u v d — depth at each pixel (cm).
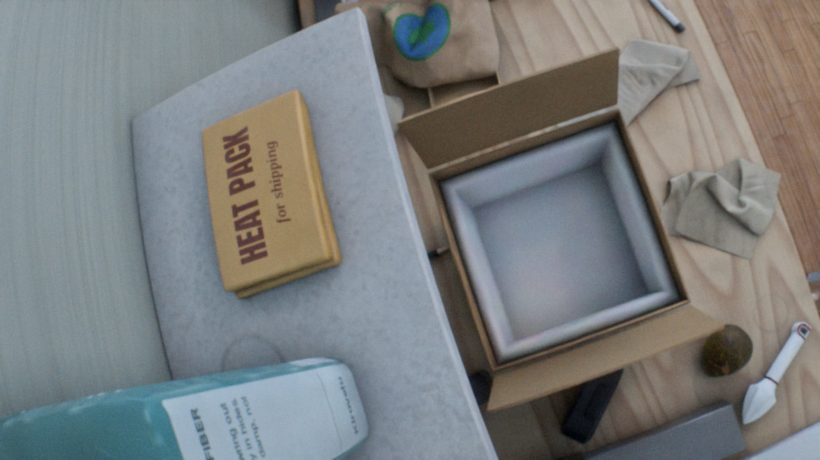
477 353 89.1
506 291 88.5
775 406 88.4
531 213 90.6
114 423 15.2
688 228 92.1
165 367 37.2
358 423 34.6
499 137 72.2
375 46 93.3
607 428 87.5
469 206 87.2
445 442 37.6
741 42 195.3
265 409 23.7
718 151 95.3
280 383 26.5
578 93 69.0
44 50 28.7
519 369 68.4
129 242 37.4
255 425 22.2
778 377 86.0
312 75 41.9
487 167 76.7
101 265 32.7
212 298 38.8
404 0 96.5
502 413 87.6
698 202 93.1
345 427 32.2
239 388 22.5
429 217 92.5
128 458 14.9
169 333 38.1
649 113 96.1
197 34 58.4
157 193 40.0
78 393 25.6
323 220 38.3
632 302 75.1
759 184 94.0
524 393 58.2
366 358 38.5
